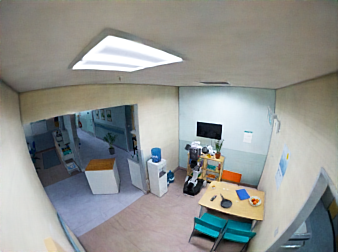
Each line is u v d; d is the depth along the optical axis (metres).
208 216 1.885
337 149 0.272
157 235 1.891
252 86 2.448
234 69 1.003
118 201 2.746
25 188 0.460
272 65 0.652
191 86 3.497
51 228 0.555
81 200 2.521
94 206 2.433
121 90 2.182
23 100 0.852
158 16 0.289
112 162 3.190
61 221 1.024
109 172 2.855
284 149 1.398
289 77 0.855
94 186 2.818
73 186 2.978
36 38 0.190
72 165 3.759
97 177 2.794
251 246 1.154
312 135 0.637
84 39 0.347
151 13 0.270
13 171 0.351
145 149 2.898
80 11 0.183
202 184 3.232
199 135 3.588
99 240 1.563
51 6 0.109
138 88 2.507
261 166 2.769
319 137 0.516
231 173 2.594
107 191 2.948
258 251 0.818
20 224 0.155
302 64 0.433
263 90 2.451
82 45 0.392
